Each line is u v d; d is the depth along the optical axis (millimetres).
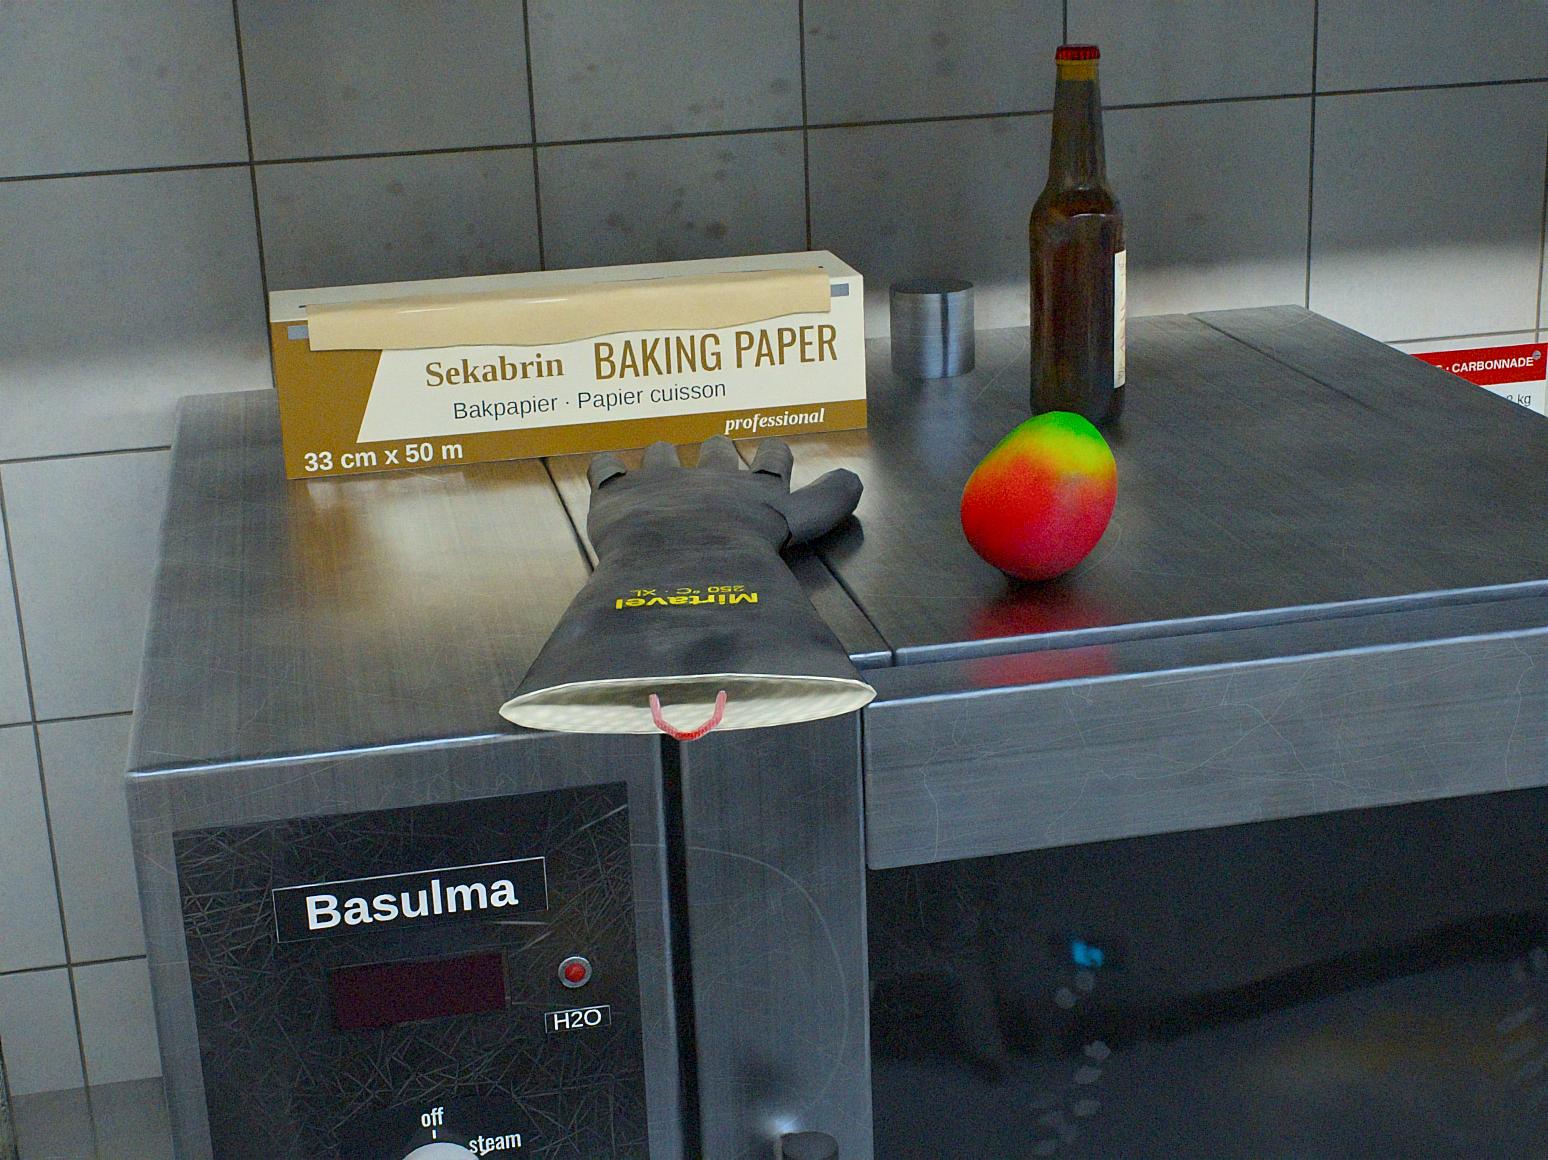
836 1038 1122
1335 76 1812
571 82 1695
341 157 1677
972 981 1130
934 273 1792
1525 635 1134
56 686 1747
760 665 1037
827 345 1505
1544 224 1884
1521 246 1886
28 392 1681
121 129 1641
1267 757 1125
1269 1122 1189
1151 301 1835
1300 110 1814
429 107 1679
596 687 1025
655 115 1714
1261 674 1111
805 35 1719
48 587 1724
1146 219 1814
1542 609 1159
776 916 1096
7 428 1685
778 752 1072
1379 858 1157
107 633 1743
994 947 1127
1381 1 1802
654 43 1699
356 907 1049
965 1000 1132
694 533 1208
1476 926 1180
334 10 1647
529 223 1718
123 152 1646
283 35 1645
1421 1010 1188
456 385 1463
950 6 1735
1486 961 1188
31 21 1608
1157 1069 1166
